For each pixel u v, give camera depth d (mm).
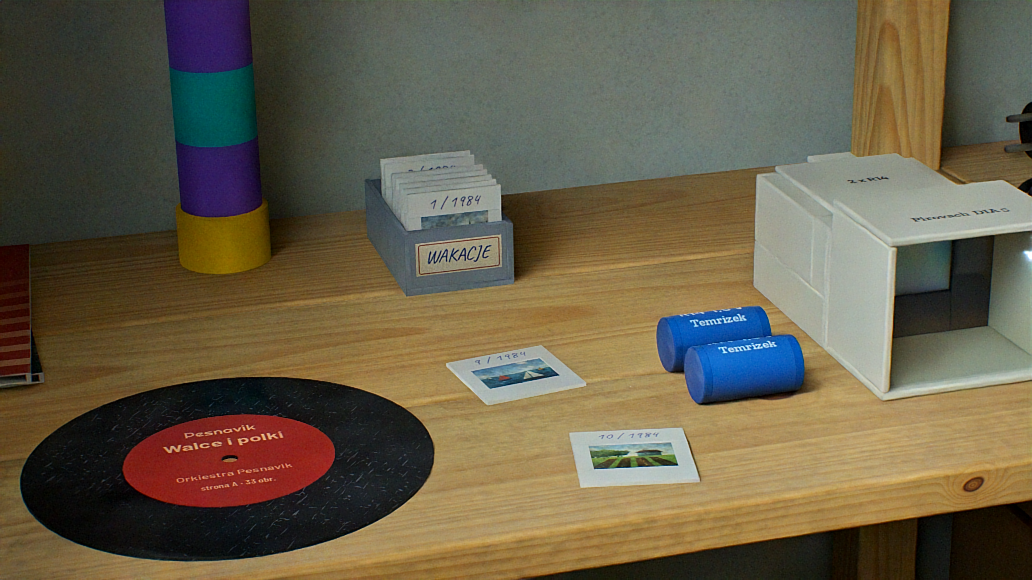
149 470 849
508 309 1018
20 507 823
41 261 1096
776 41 1232
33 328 1005
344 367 952
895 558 1316
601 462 849
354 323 1004
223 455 861
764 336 937
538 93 1200
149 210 1159
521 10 1179
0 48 1104
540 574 800
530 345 974
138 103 1135
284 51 1148
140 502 822
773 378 901
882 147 1208
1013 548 1229
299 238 1124
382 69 1168
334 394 920
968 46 1270
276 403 911
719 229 1127
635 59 1210
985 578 1269
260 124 1159
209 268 1073
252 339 987
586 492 827
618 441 867
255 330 998
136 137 1142
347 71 1163
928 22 1187
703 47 1220
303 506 816
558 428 885
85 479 842
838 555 1340
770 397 912
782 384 905
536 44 1189
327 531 795
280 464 852
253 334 993
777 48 1234
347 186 1187
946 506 844
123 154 1143
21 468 857
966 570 1292
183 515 810
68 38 1112
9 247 1087
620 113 1220
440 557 785
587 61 1202
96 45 1117
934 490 840
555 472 844
